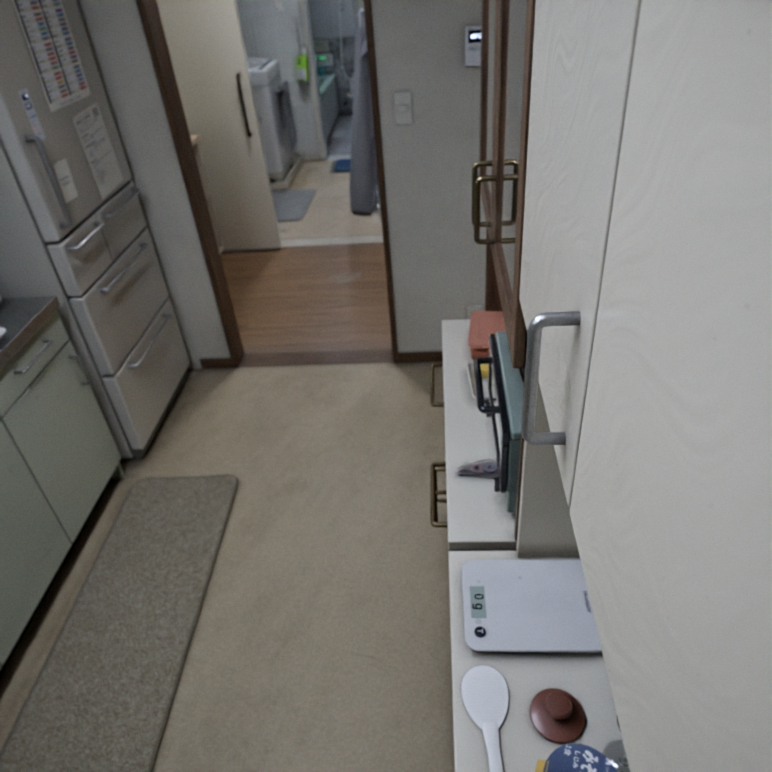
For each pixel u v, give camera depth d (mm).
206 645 1983
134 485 2581
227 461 2670
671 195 280
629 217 343
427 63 2365
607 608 414
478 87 2405
